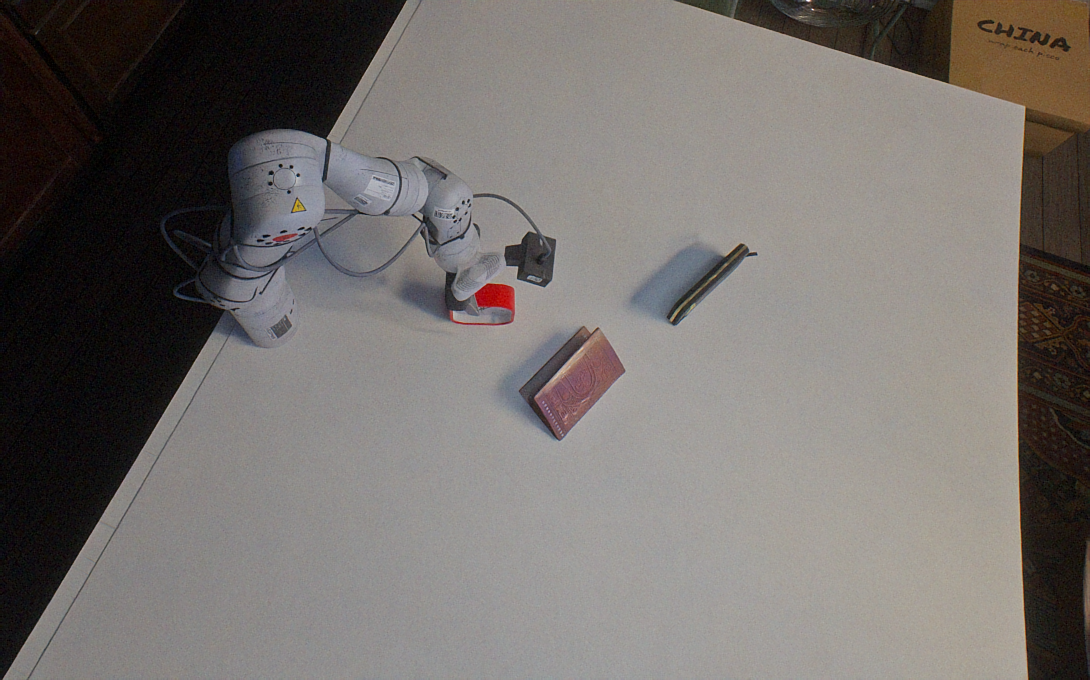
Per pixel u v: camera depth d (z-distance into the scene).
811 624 1.264
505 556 1.294
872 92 1.746
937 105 1.731
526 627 1.251
